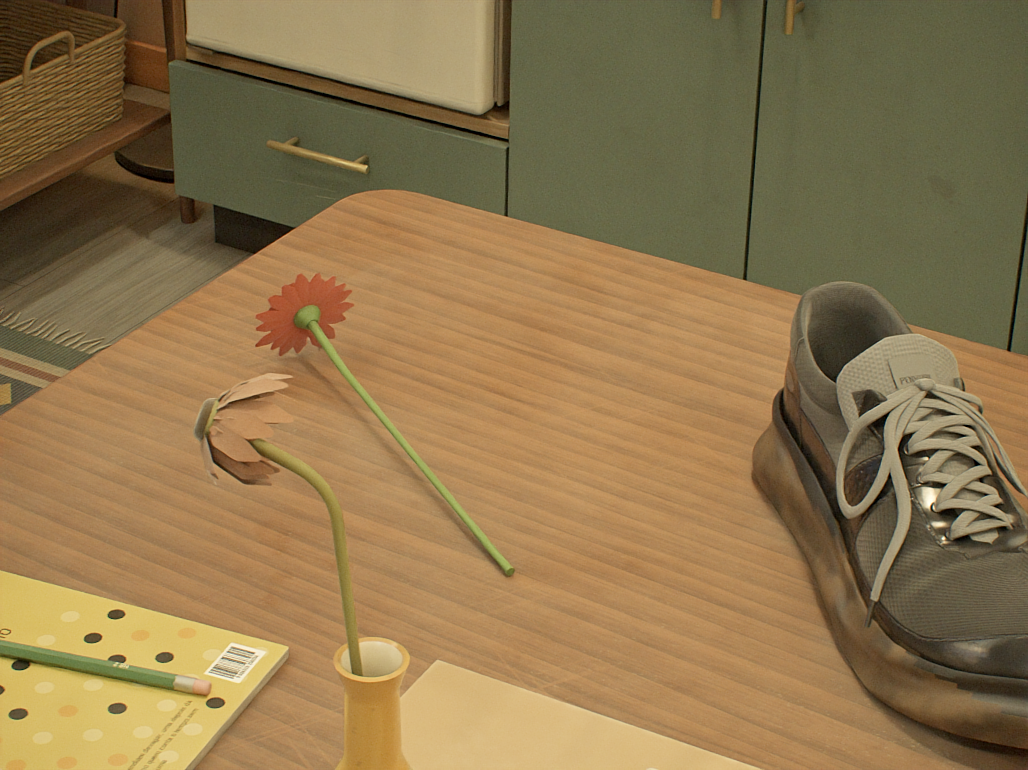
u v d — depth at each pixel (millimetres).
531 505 1252
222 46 2975
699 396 1358
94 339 2974
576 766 1061
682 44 2647
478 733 1080
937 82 2507
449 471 1281
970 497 1123
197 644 1127
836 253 2659
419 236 1535
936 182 2557
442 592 1180
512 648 1140
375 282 1476
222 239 3220
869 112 2563
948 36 2478
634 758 1067
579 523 1238
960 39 2473
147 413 1329
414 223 1552
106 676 1102
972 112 2501
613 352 1402
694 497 1263
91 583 1181
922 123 2536
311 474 859
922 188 2569
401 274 1487
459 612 1165
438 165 2895
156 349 1395
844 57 2550
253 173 3054
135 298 3081
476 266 1498
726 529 1236
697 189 2717
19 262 3165
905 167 2569
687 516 1246
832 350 1277
